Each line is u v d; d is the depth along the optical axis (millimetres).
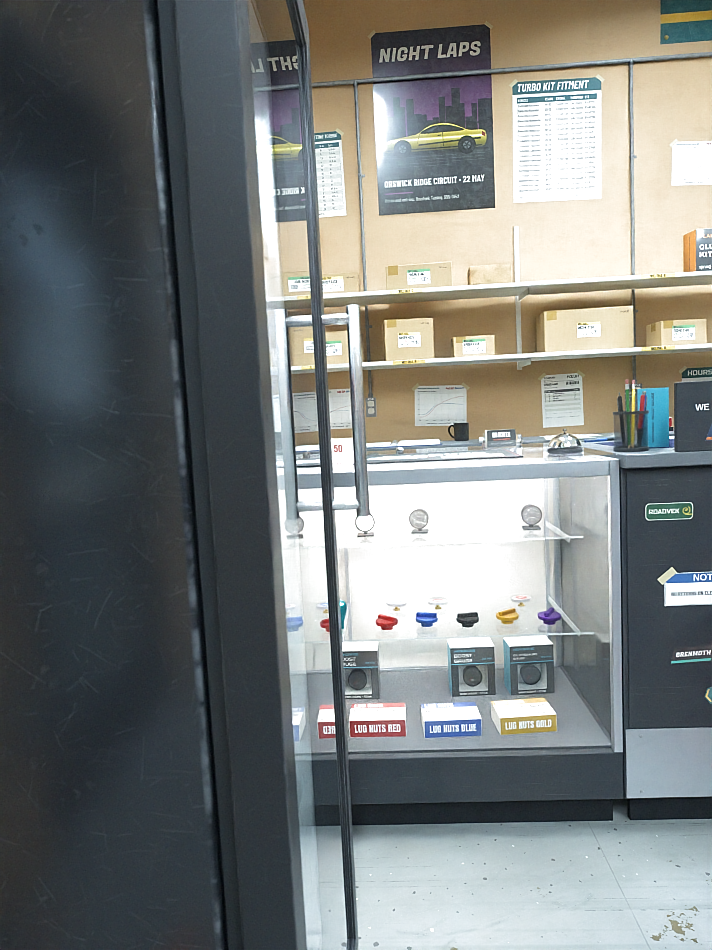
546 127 3354
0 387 513
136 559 521
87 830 546
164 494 515
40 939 557
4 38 487
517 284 3124
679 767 1596
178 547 518
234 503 513
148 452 512
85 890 551
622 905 1393
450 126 3375
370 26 3347
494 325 3463
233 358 502
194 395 518
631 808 1668
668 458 1500
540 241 3410
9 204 498
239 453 509
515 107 3351
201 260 496
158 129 490
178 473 513
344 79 3378
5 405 514
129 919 552
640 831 1627
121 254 498
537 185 3383
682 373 3441
